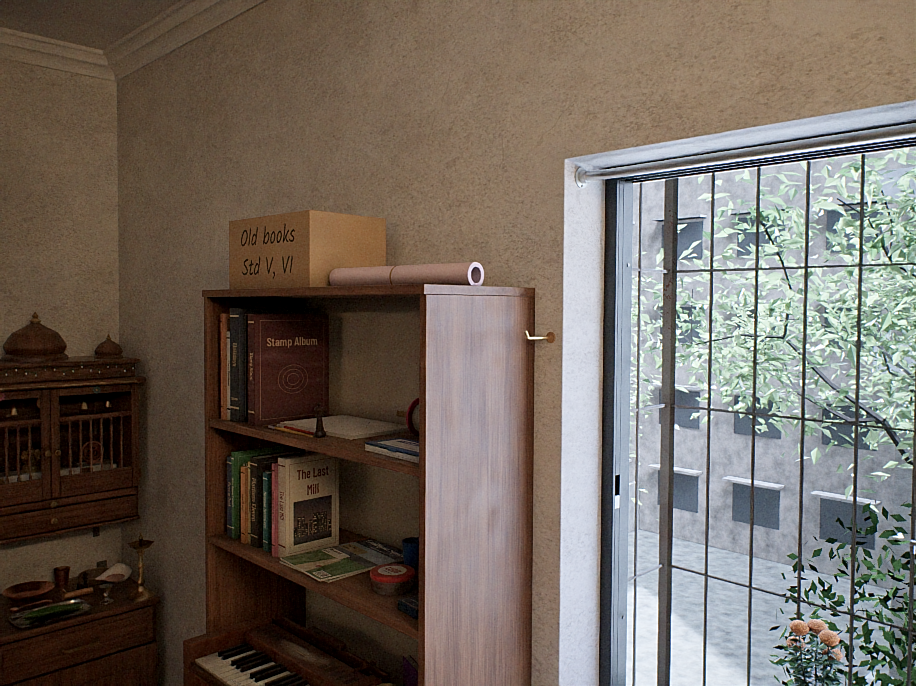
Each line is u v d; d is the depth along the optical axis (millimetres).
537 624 1590
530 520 1584
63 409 3009
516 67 1599
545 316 1558
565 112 1511
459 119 1722
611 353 1607
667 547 1921
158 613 2943
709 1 1291
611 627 1623
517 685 1571
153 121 2879
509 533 1540
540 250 1563
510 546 1543
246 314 1926
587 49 1470
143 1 2521
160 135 2838
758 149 1281
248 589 2069
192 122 2652
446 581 1422
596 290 1600
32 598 2792
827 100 1160
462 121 1715
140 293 2999
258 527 1883
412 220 1843
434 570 1400
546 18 1539
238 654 1921
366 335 1967
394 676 1916
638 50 1391
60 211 2992
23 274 2909
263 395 1876
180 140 2721
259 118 2335
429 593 1393
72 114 3011
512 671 1559
